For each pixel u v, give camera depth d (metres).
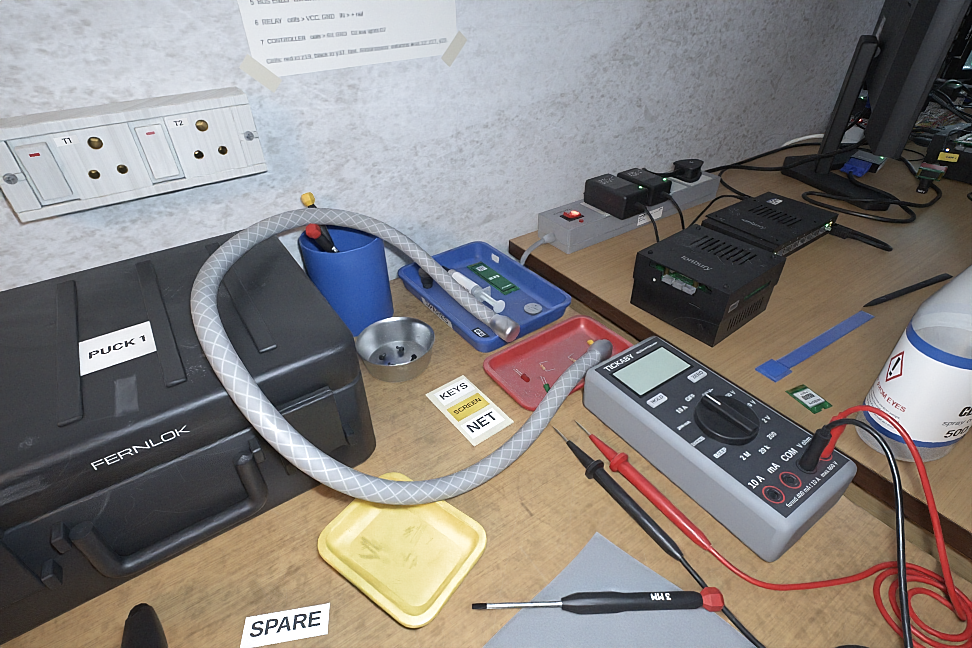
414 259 0.511
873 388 0.406
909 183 0.843
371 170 0.563
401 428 0.436
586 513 0.368
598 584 0.326
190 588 0.330
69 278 0.412
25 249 0.425
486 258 0.651
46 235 0.429
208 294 0.334
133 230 0.463
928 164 0.799
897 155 0.650
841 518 0.361
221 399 0.306
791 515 0.316
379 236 0.498
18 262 0.427
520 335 0.523
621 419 0.407
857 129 0.979
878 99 0.646
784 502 0.322
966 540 0.355
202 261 0.430
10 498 0.264
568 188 0.749
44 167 0.377
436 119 0.578
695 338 0.522
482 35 0.561
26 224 0.418
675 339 0.526
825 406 0.446
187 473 0.317
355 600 0.322
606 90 0.699
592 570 0.334
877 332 0.529
